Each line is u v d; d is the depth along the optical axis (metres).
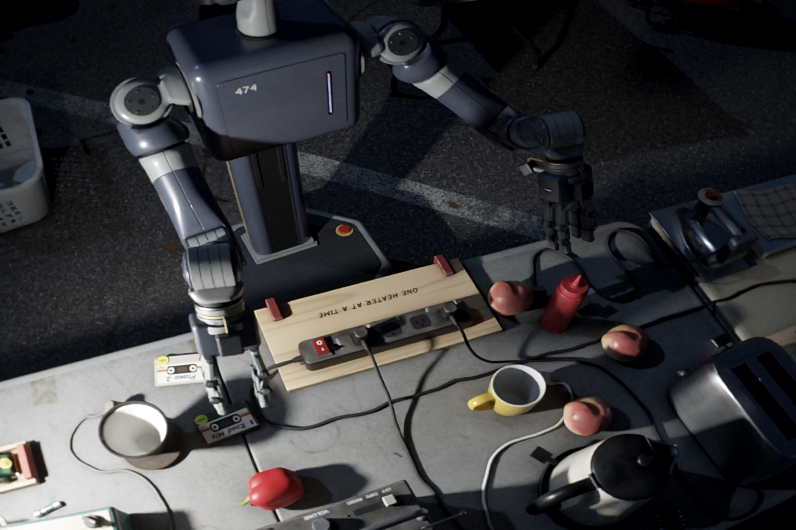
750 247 1.361
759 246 1.456
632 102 2.823
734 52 3.118
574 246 1.451
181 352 1.267
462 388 1.251
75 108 2.680
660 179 2.563
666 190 2.531
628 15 3.239
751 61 3.085
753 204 1.516
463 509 1.118
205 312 0.913
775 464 1.018
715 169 2.615
